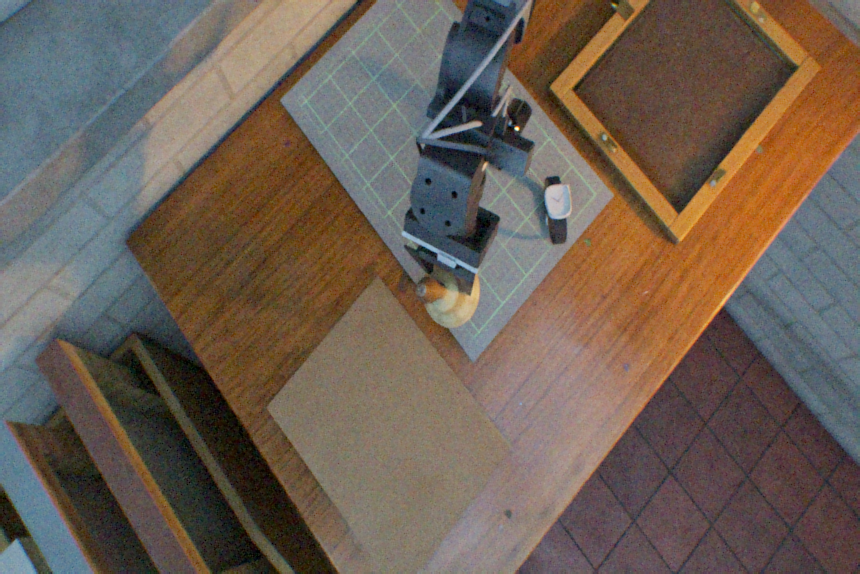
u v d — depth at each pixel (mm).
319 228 906
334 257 897
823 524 1637
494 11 585
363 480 829
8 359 889
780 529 1634
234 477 1072
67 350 883
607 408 850
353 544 815
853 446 1638
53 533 820
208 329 876
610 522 1640
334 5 950
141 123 796
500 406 851
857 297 1323
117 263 940
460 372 861
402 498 823
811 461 1670
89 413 852
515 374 860
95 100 702
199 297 885
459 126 578
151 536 818
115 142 745
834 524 1637
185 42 730
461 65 582
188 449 1231
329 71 956
